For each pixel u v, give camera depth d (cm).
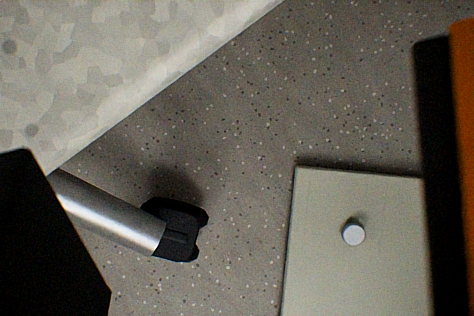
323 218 111.3
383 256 111.5
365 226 111.4
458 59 6.2
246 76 111.8
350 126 112.1
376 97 111.9
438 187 5.7
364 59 111.6
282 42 111.5
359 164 112.3
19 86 21.9
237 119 112.0
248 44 111.6
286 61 111.7
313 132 112.1
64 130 22.0
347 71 111.7
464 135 5.7
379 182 111.1
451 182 5.7
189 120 112.1
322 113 112.0
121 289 113.2
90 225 102.4
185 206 108.8
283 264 113.0
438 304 5.2
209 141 112.2
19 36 21.9
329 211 111.3
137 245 103.0
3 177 7.0
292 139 112.2
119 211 102.4
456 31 6.5
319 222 111.3
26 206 6.9
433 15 111.3
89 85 21.9
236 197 112.5
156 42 21.9
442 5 111.3
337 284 111.7
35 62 21.9
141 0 21.8
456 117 6.0
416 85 6.3
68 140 22.1
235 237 112.8
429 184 5.7
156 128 112.1
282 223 112.7
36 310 6.7
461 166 5.5
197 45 22.0
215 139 112.2
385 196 111.2
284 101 111.9
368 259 111.6
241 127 112.1
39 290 6.8
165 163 112.3
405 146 112.2
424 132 6.0
